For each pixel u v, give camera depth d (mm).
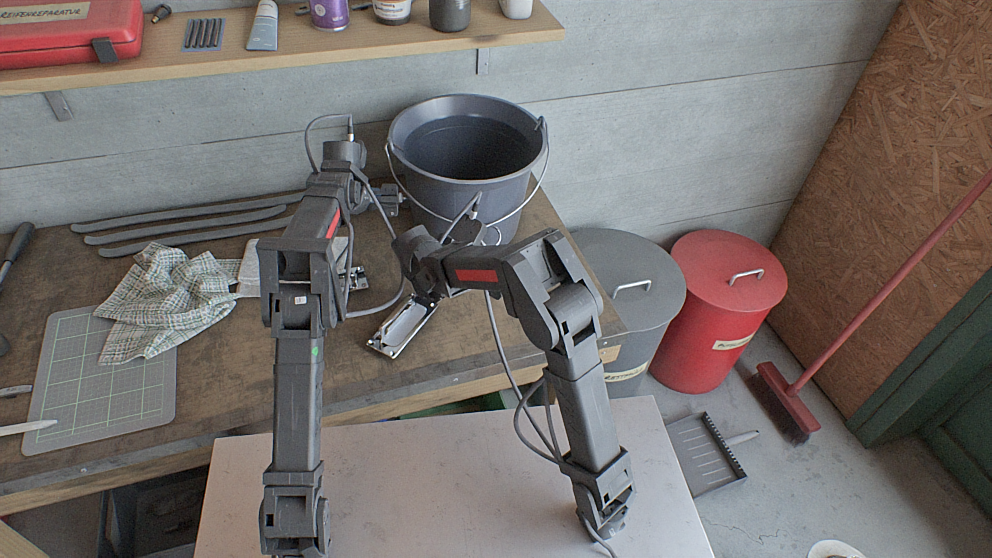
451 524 883
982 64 1435
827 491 1888
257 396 1032
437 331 1150
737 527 1793
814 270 2055
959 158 1528
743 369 2191
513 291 709
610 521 840
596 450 777
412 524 880
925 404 1839
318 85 1253
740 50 1541
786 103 1731
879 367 1881
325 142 1010
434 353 1115
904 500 1882
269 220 1334
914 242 1688
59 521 1694
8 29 891
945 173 1569
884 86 1683
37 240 1252
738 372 2181
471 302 1205
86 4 960
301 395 761
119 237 1258
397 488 915
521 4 1108
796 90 1706
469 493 916
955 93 1507
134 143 1217
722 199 1951
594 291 721
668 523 902
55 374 1036
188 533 1686
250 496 894
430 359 1105
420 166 1340
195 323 1103
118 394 1017
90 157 1207
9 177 1186
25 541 1200
